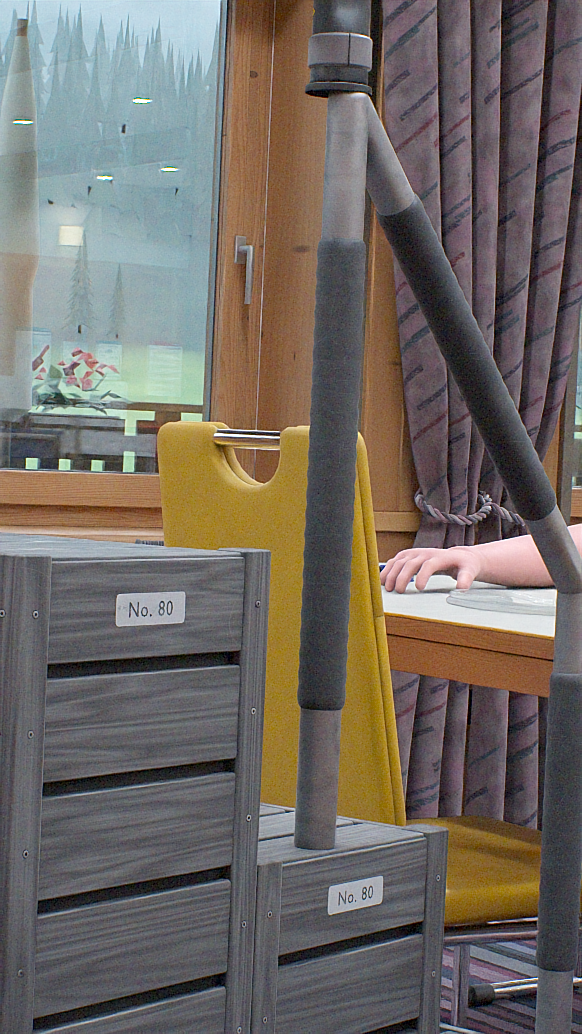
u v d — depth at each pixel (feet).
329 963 5.851
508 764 17.761
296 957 5.791
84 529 16.593
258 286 17.808
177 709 5.331
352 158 5.791
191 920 5.414
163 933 5.337
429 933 6.187
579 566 6.747
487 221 17.078
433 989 6.217
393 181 5.928
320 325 5.816
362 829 6.190
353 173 5.794
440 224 16.741
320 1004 5.831
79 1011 5.171
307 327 17.326
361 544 7.935
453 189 16.895
